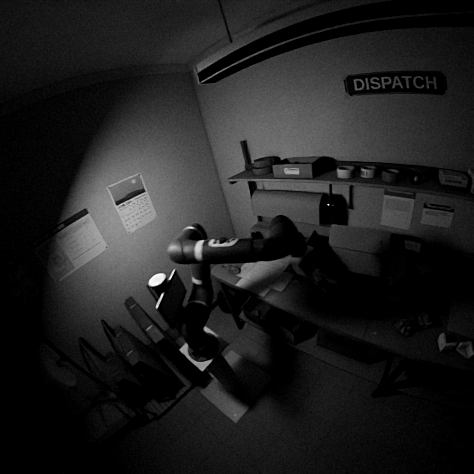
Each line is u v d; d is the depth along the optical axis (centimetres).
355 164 106.7
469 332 53.1
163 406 130.6
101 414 112.0
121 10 46.2
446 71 46.1
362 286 82.8
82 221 118.0
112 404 121.1
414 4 18.5
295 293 118.7
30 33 28.1
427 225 94.9
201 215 199.6
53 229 102.5
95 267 129.7
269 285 130.2
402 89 68.8
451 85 48.4
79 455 79.6
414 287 91.7
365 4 26.9
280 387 137.3
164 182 162.7
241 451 95.7
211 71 74.2
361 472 58.6
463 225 76.0
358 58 74.2
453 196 58.1
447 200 79.1
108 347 141.6
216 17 77.9
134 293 157.7
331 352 135.4
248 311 191.6
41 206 94.0
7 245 77.7
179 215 180.5
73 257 115.9
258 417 118.5
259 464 84.4
